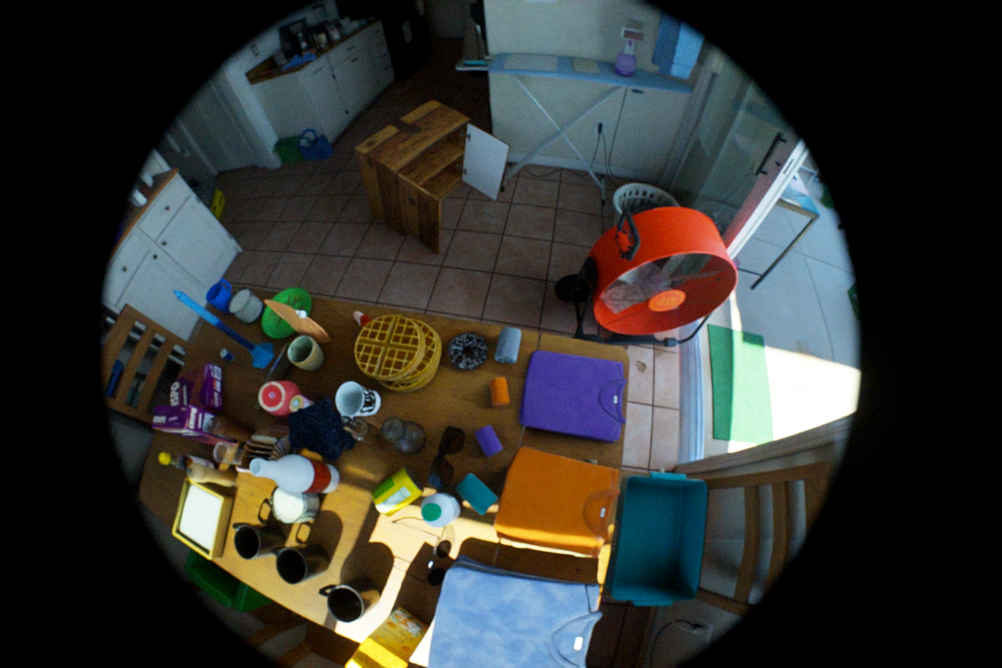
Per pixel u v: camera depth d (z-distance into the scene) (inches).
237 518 28.08
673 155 73.68
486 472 29.35
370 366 30.19
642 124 71.88
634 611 43.18
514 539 25.52
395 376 29.66
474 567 24.01
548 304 70.79
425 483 29.26
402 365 29.91
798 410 54.44
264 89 83.39
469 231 82.06
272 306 31.78
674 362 62.59
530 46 60.95
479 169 80.02
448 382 33.51
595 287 50.23
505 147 68.67
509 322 69.58
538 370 32.20
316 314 38.66
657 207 71.01
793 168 32.21
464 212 85.39
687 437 55.62
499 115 80.95
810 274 69.71
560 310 69.92
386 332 31.59
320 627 31.66
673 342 62.35
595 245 51.22
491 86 73.17
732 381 59.20
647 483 37.04
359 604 24.11
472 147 74.80
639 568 32.81
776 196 37.26
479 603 22.13
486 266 76.56
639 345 64.96
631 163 83.96
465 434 31.07
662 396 59.79
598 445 29.57
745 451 34.51
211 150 105.30
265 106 90.16
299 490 23.72
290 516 25.55
